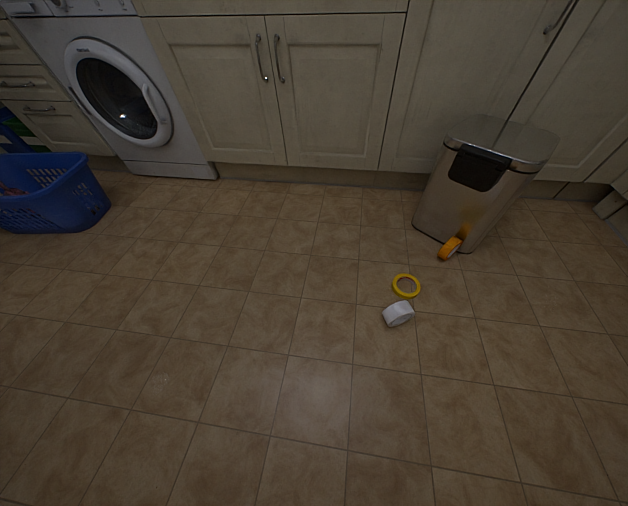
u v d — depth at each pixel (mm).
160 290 956
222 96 1019
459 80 859
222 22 823
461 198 881
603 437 631
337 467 606
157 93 1045
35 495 587
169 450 636
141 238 1147
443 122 978
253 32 832
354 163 1184
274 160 1236
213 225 1192
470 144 756
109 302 927
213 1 783
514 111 910
